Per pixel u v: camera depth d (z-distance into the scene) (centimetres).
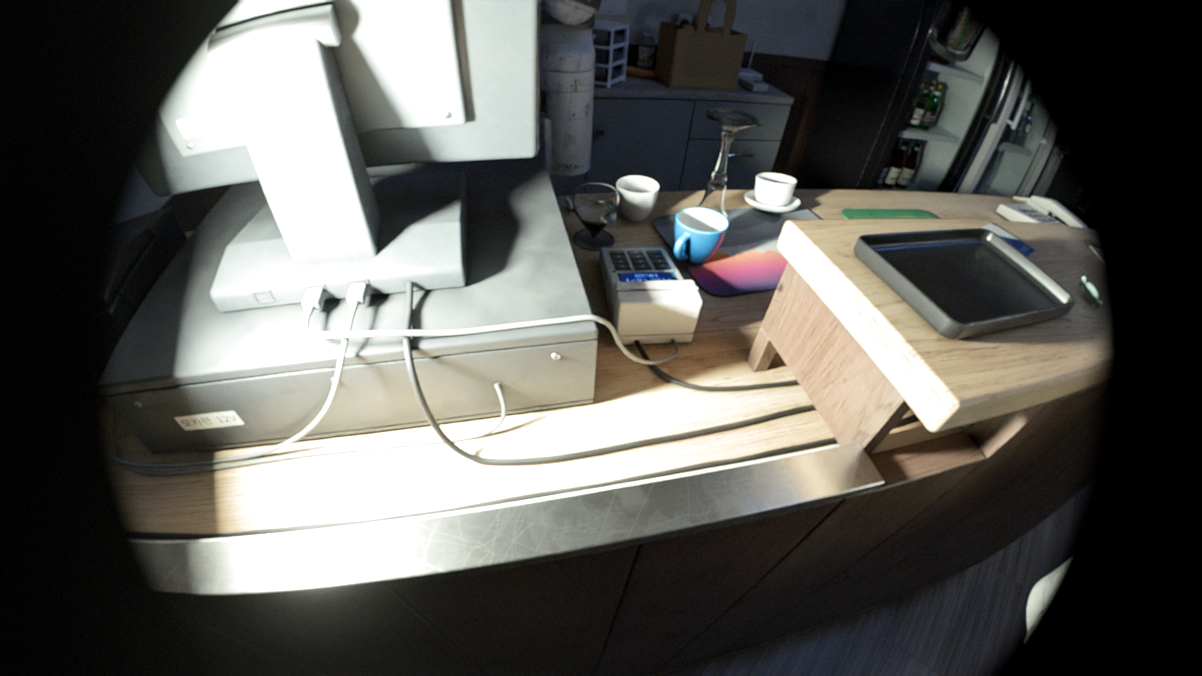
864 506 32.5
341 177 30.5
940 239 35.5
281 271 33.7
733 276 57.9
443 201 42.1
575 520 26.6
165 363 29.3
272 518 31.9
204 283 36.2
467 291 37.1
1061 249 39.7
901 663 104.4
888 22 160.3
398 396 35.3
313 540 24.4
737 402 43.2
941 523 47.1
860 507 32.4
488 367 35.1
